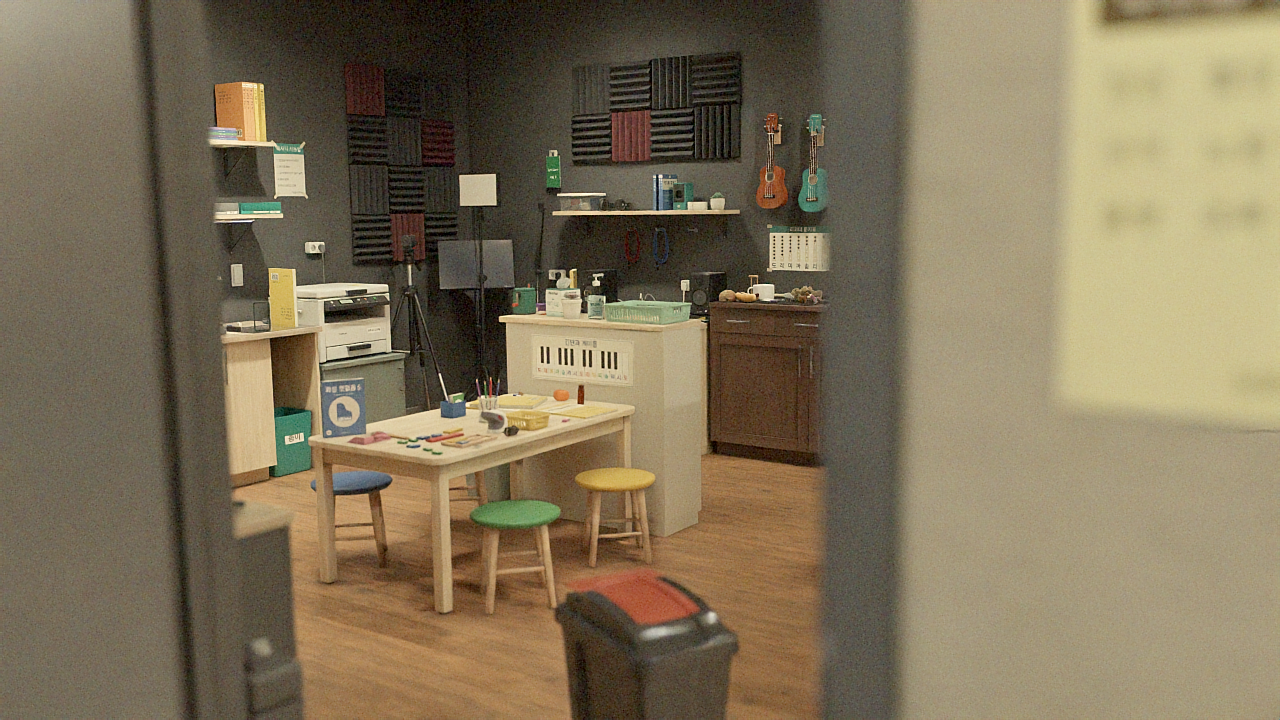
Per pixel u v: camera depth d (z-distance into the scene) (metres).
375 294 6.587
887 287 0.971
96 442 1.535
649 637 2.522
